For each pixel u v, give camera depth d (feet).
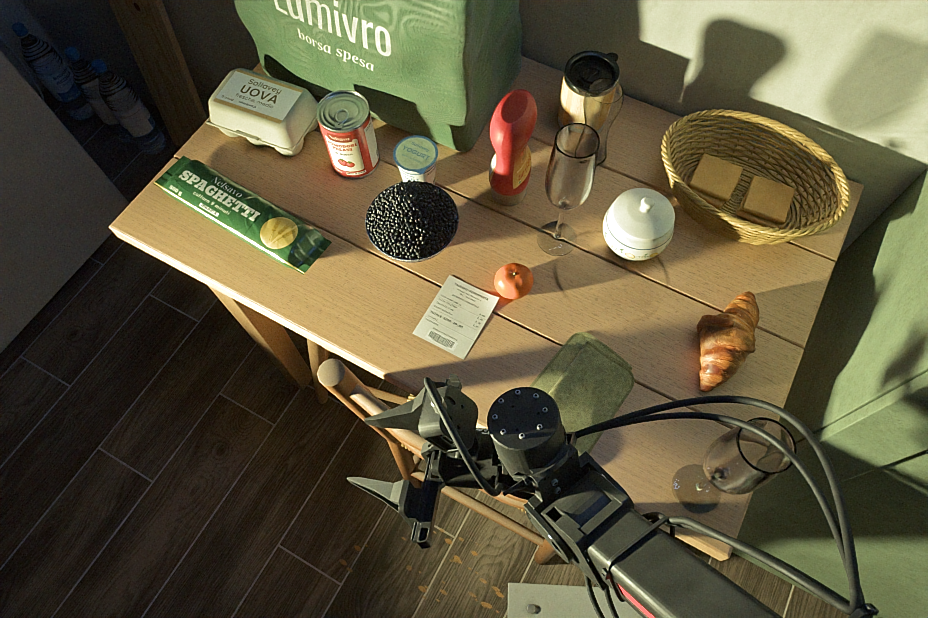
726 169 3.166
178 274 5.942
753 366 2.808
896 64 2.692
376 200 2.990
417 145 3.082
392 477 5.106
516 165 2.904
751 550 1.420
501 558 4.832
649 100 3.469
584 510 1.781
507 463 1.836
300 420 5.322
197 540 4.938
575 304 2.955
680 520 1.602
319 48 3.001
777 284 2.975
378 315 2.953
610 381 2.771
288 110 3.188
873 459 2.567
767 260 3.030
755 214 3.068
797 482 3.096
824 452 1.485
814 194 3.063
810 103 3.028
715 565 4.780
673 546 1.563
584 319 2.921
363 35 2.809
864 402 2.402
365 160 3.189
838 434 2.544
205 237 3.155
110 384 5.496
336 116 3.011
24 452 5.263
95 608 4.753
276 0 2.914
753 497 3.538
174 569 4.857
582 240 3.100
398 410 2.194
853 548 1.305
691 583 1.462
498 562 4.820
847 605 1.234
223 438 5.272
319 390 5.118
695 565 1.494
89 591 4.804
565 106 3.220
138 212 3.226
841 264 3.569
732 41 2.958
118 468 5.188
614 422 1.866
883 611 4.082
